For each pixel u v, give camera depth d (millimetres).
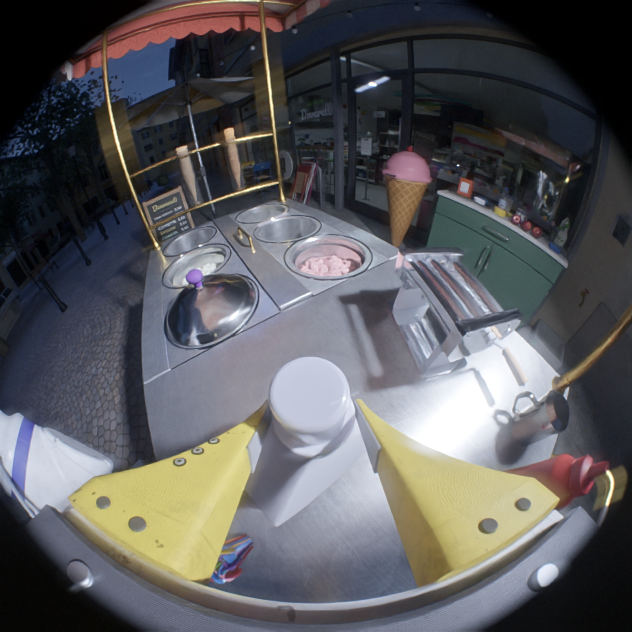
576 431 607
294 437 81
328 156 5409
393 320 390
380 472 58
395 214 1770
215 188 6094
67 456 119
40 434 97
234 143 616
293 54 1518
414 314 391
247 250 606
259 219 966
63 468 101
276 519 92
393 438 66
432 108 4399
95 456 177
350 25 710
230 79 1297
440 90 2749
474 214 1116
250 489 106
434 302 260
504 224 940
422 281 282
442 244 1496
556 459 81
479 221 1108
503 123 3167
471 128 5256
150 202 1878
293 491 99
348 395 73
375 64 2120
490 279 1234
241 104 3915
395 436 67
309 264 639
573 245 734
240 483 51
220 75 3601
